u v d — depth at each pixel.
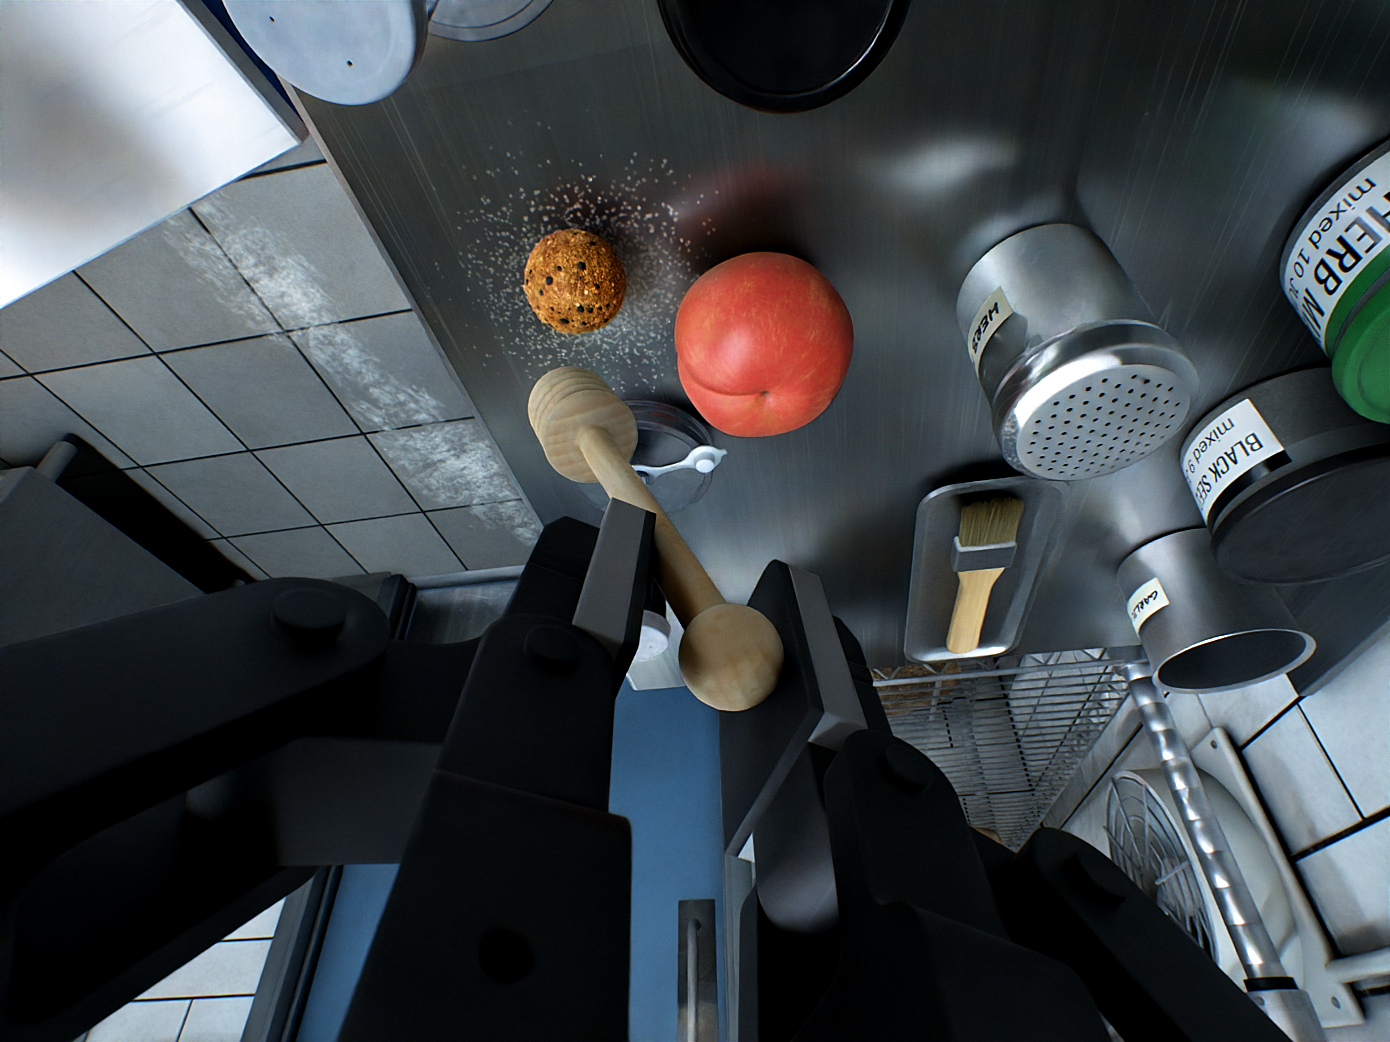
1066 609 0.604
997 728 1.580
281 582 0.056
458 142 0.297
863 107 0.289
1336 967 0.597
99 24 0.328
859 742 0.070
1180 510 0.499
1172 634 0.490
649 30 0.266
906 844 0.059
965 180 0.313
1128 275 0.351
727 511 0.494
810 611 0.094
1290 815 0.665
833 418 0.426
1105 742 1.076
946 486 0.463
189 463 1.756
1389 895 0.558
